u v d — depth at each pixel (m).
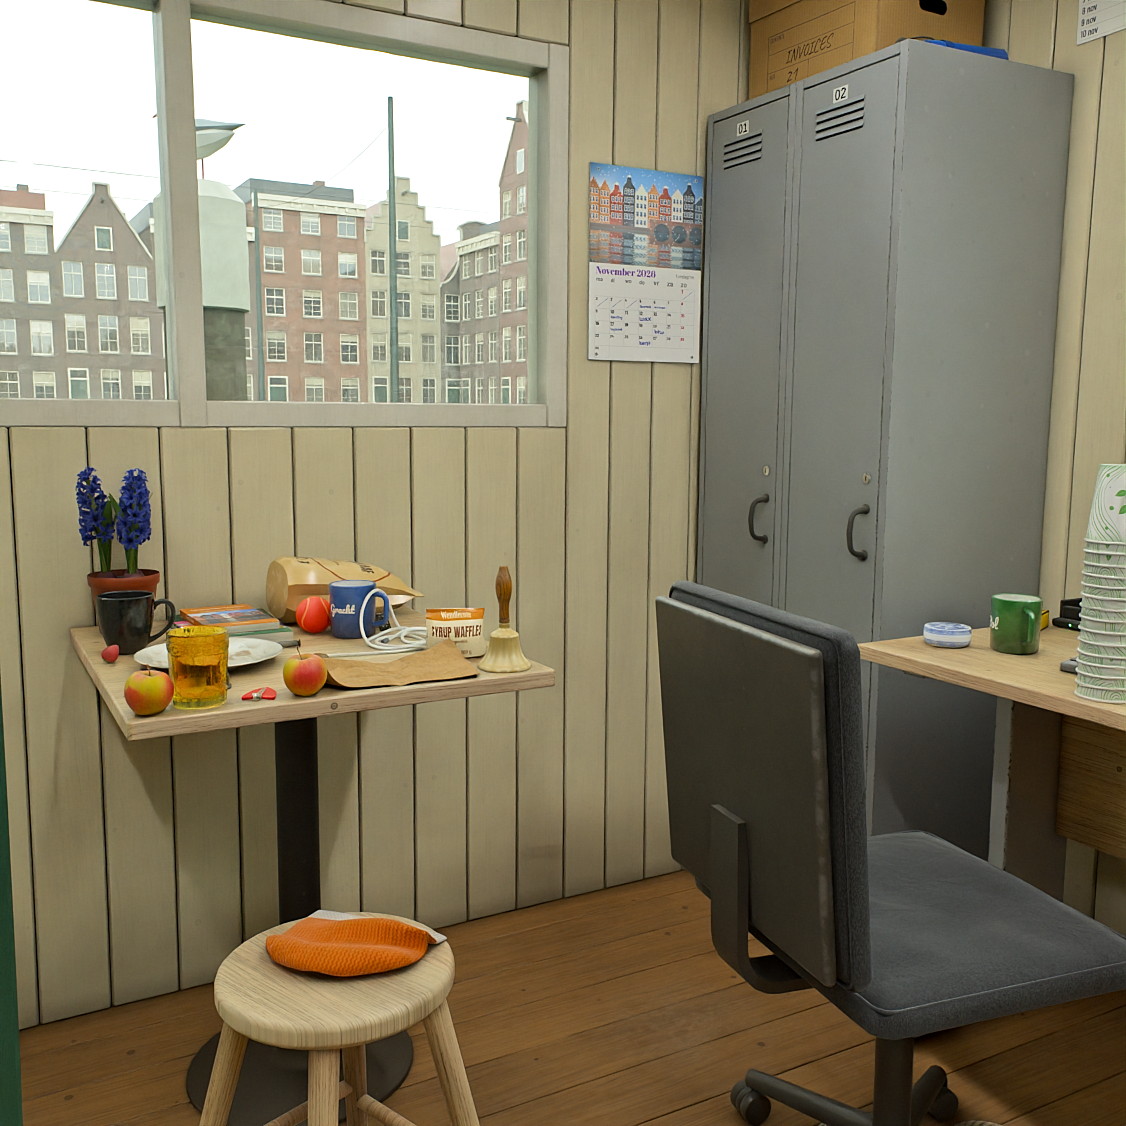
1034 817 2.140
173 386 2.103
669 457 2.612
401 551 2.312
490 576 2.419
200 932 2.201
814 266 2.252
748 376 2.453
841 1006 1.340
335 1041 1.255
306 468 2.195
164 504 2.075
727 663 1.402
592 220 2.434
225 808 2.196
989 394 2.219
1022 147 2.181
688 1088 1.891
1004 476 2.269
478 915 2.504
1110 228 2.180
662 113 2.495
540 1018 2.102
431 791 2.410
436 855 2.435
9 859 0.758
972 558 2.251
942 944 1.425
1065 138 2.237
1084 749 2.108
